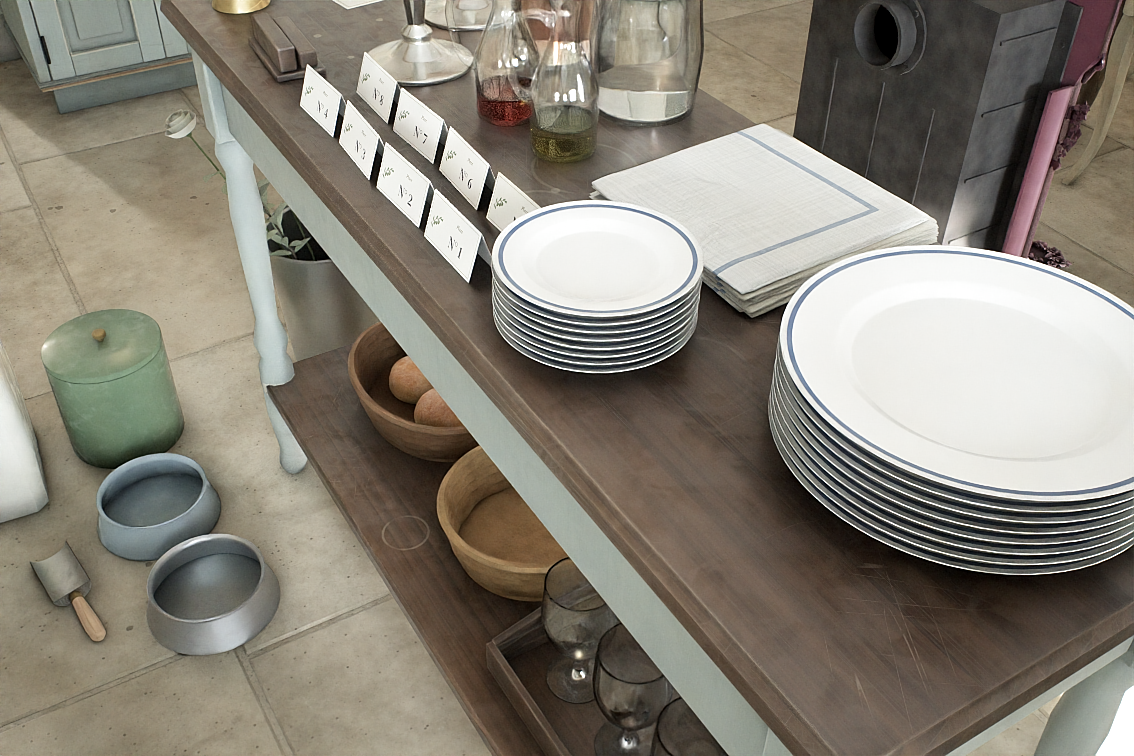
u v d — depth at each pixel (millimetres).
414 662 1611
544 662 1362
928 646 655
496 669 1331
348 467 1630
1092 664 826
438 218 969
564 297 813
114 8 2809
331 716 1539
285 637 1644
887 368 743
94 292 2308
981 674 640
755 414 813
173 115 1777
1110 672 885
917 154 2103
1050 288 802
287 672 1593
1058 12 1917
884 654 650
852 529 727
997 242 2211
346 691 1571
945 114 2013
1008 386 731
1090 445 683
